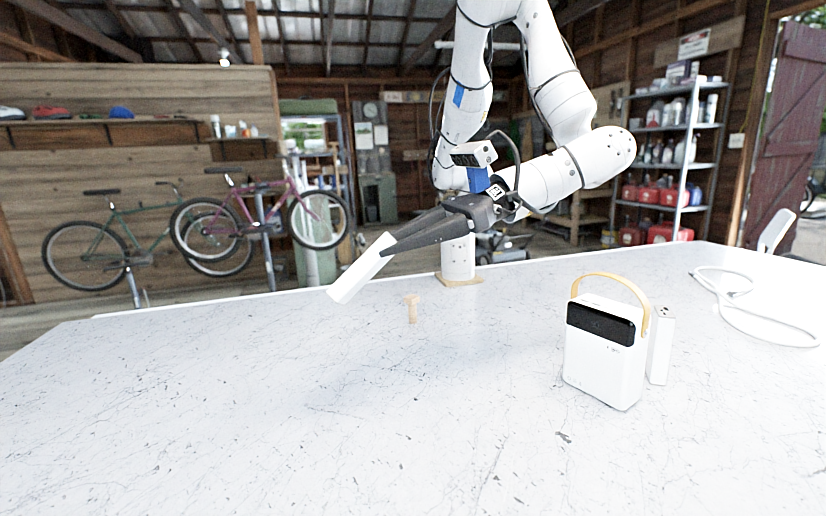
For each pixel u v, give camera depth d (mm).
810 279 931
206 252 3858
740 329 693
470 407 522
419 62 6503
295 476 421
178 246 2749
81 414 543
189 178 3650
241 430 497
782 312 763
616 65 4686
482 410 514
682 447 437
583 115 546
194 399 566
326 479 415
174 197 3659
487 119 7075
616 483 395
